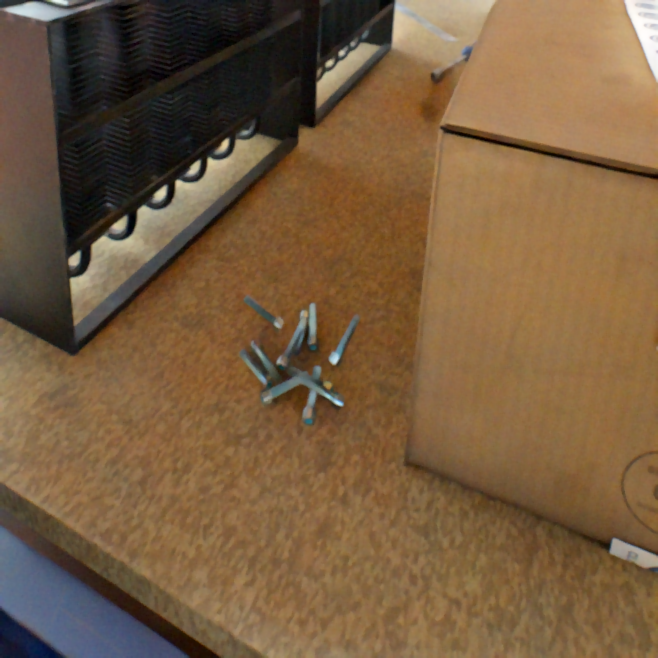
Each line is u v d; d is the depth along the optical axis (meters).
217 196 0.670
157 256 0.559
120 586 0.342
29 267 0.459
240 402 0.432
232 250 0.586
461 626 0.316
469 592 0.331
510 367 0.348
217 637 0.314
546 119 0.343
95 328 0.478
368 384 0.452
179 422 0.415
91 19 0.457
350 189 0.698
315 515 0.363
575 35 0.498
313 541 0.350
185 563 0.336
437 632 0.313
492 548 0.352
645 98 0.380
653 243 0.301
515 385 0.349
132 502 0.365
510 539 0.357
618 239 0.307
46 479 0.374
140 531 0.350
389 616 0.318
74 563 0.493
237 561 0.338
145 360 0.461
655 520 0.337
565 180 0.310
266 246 0.595
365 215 0.652
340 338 0.492
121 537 0.346
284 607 0.320
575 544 0.356
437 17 1.390
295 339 0.472
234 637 0.308
